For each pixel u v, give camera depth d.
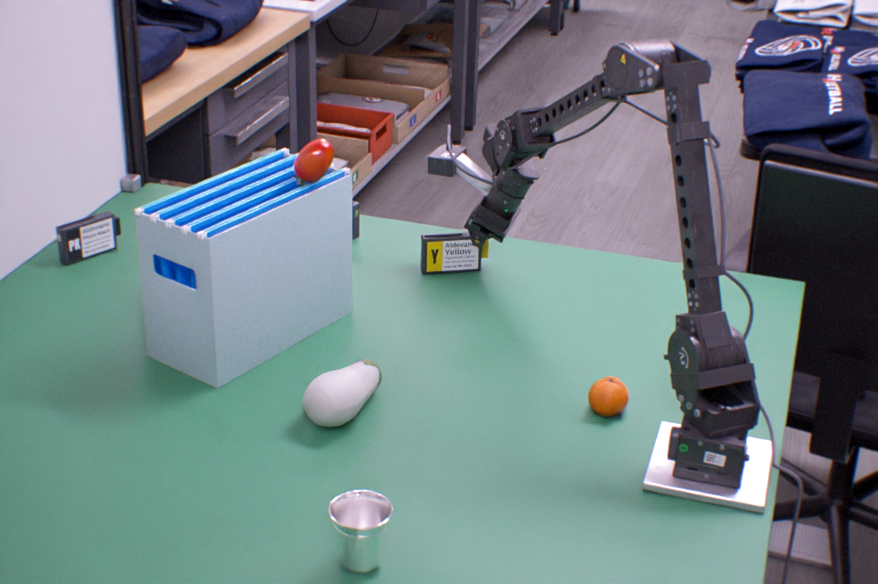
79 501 1.709
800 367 2.550
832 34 3.771
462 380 1.998
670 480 1.759
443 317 2.174
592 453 1.834
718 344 1.724
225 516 1.688
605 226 4.495
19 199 2.267
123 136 2.575
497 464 1.805
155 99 2.823
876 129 3.238
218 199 1.961
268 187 2.037
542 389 1.981
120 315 2.153
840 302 2.443
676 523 1.698
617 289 2.278
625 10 6.922
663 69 1.697
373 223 2.496
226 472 1.773
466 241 2.295
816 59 3.317
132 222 2.473
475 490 1.751
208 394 1.946
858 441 2.612
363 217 2.519
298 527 1.672
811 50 3.368
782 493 3.156
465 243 2.296
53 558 1.606
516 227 4.470
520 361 2.053
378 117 4.517
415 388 1.975
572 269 2.343
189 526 1.668
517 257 2.381
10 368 1.997
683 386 1.751
